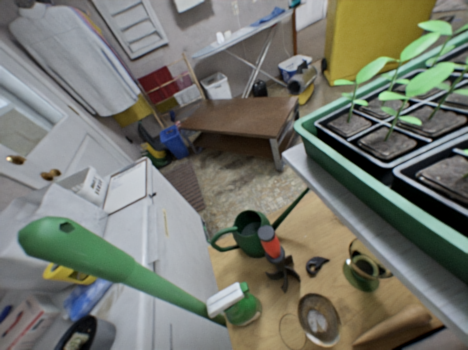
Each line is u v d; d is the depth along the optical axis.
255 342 0.457
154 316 0.535
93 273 0.161
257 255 0.555
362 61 2.187
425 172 0.156
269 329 0.463
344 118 0.229
